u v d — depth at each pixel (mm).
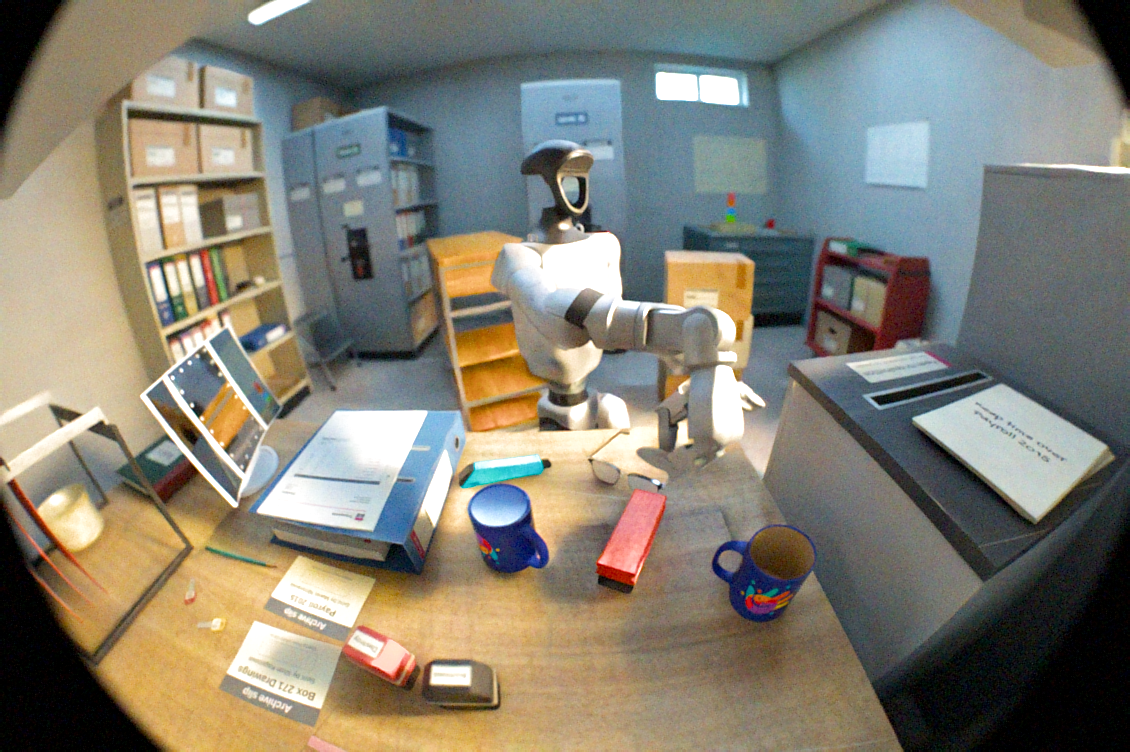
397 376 2615
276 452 617
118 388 985
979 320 507
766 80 3049
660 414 406
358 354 2856
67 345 719
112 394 944
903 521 278
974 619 214
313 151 2310
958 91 1087
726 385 354
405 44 2391
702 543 435
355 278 2628
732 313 1731
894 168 1742
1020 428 257
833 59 2051
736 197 3480
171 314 1185
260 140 1740
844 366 538
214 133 1348
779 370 2376
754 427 1810
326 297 2691
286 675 218
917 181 1564
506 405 2096
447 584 387
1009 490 191
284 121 2262
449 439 600
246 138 1613
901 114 1563
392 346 2827
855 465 386
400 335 2794
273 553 381
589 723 220
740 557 400
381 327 2774
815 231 2830
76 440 703
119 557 259
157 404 327
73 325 756
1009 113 828
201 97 1208
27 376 511
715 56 2997
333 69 2493
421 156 3326
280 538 407
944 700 319
